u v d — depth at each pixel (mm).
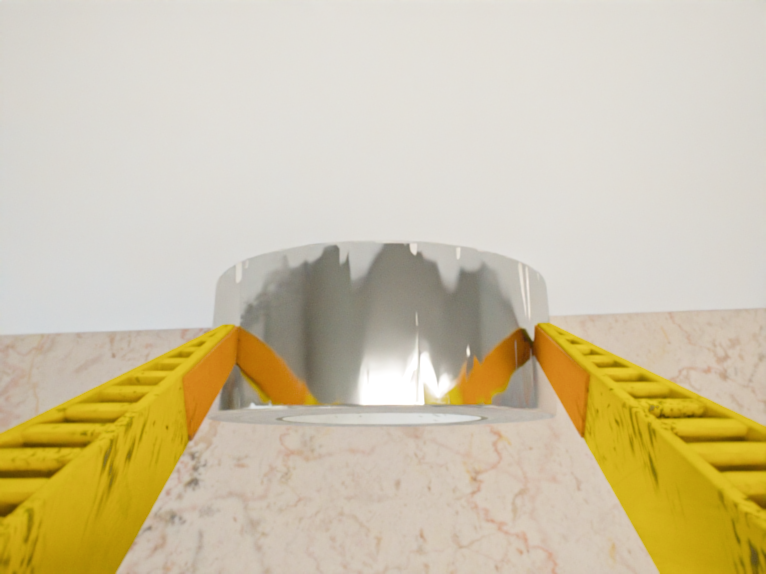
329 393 161
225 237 440
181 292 507
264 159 369
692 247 498
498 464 517
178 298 516
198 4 274
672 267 526
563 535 489
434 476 508
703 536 88
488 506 498
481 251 181
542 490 507
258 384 171
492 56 311
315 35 293
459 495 501
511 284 185
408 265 171
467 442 525
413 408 164
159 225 421
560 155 384
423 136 360
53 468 95
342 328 165
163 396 124
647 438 107
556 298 564
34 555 78
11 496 84
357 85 322
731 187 427
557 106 346
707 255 511
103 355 550
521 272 191
